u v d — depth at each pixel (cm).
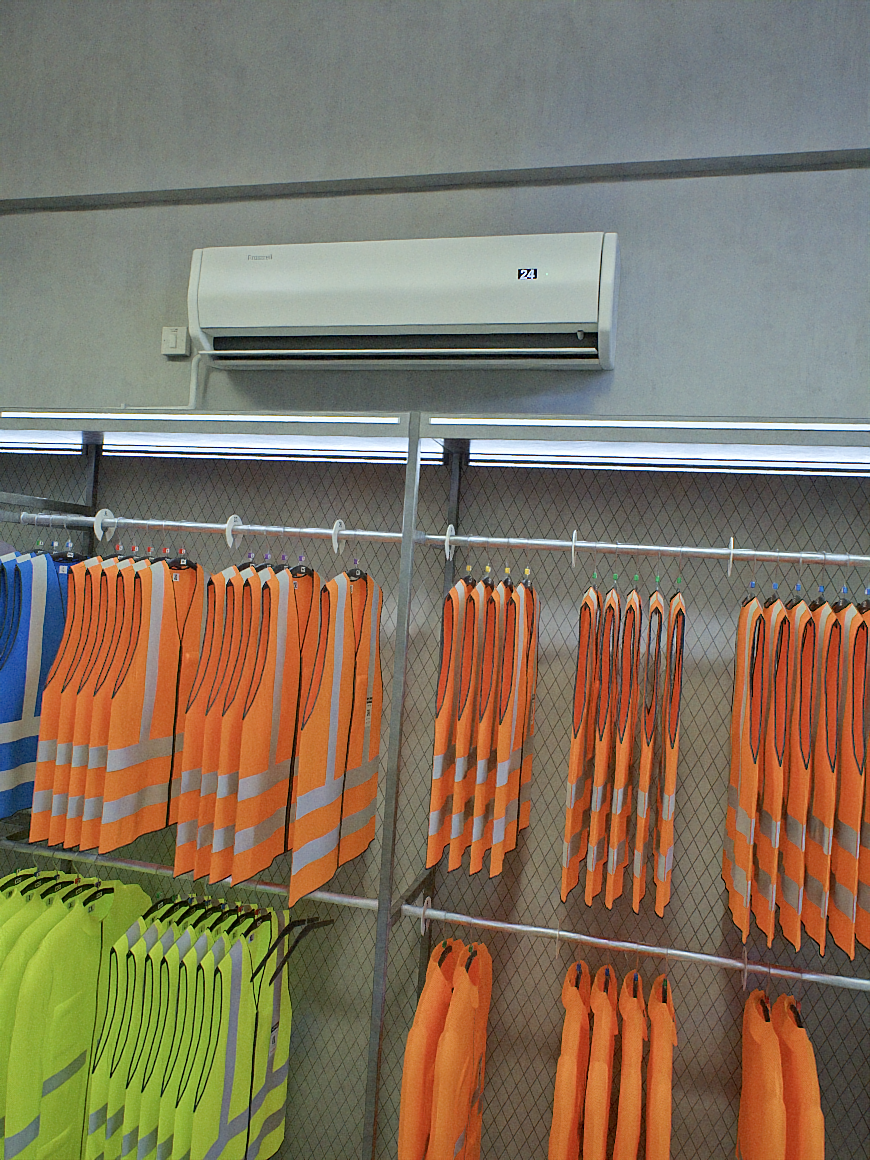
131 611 213.5
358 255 236.1
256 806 199.8
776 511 222.7
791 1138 175.5
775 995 219.8
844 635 177.4
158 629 216.6
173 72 270.4
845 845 168.1
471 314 228.4
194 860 203.0
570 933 199.4
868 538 217.1
